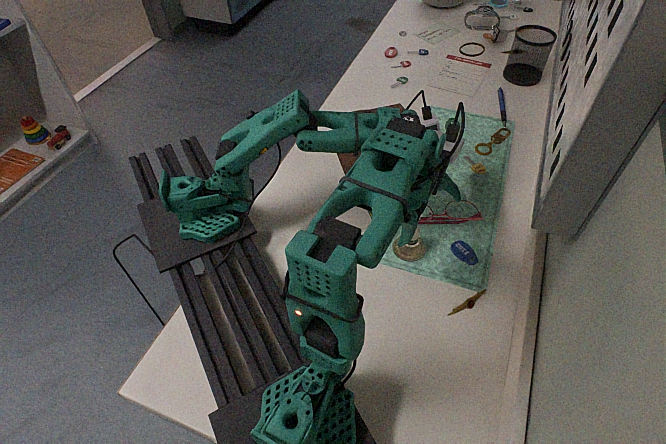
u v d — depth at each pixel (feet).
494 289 1.988
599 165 1.256
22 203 6.523
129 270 5.680
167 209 1.976
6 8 5.762
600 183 1.297
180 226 2.056
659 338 0.801
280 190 2.439
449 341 1.828
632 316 0.930
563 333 1.345
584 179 1.308
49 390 4.674
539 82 3.088
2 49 6.460
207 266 1.988
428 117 1.985
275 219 2.298
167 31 9.643
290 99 1.701
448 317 1.901
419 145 1.216
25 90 6.946
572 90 1.556
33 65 6.464
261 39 9.721
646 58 1.013
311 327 1.295
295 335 1.755
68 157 7.048
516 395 1.489
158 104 8.150
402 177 1.171
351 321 1.086
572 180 1.326
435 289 1.995
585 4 1.835
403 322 1.890
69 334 5.100
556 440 1.149
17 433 4.396
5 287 5.552
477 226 2.217
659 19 0.949
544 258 1.885
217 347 1.729
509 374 1.671
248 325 1.789
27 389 4.687
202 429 1.623
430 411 1.646
